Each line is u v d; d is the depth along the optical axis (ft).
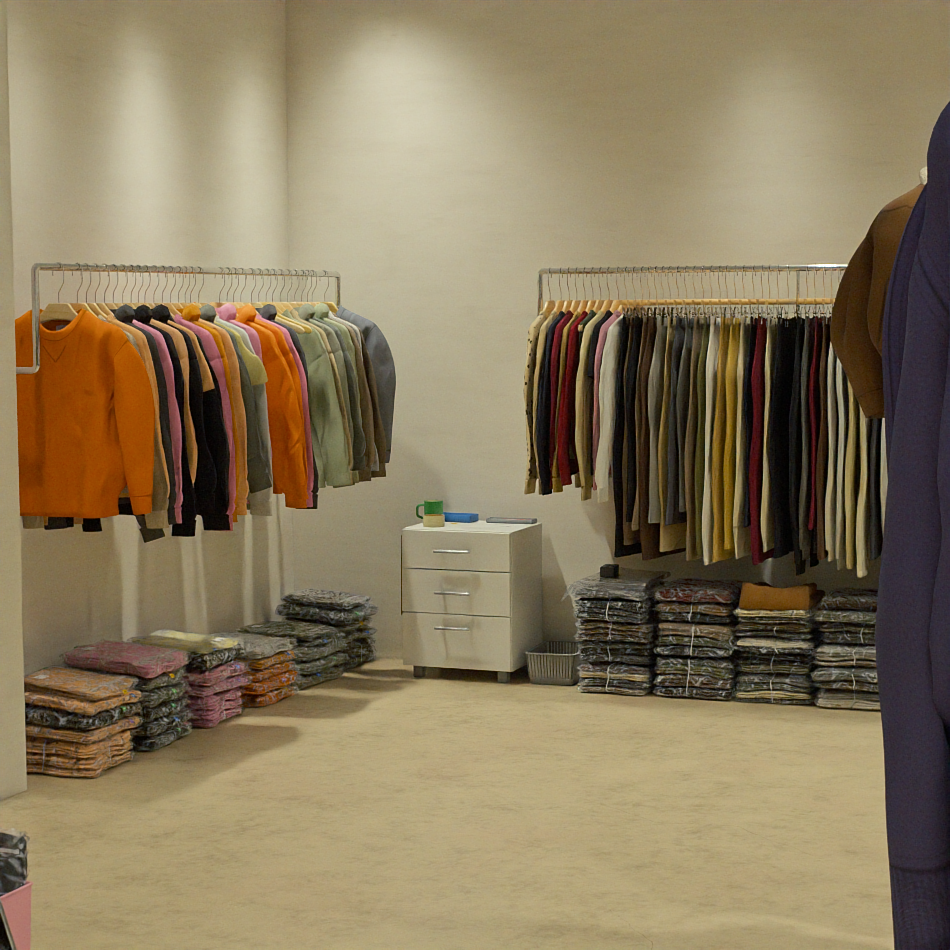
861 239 25.235
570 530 26.933
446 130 27.111
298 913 16.290
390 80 27.345
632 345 24.757
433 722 23.693
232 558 26.769
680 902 16.518
